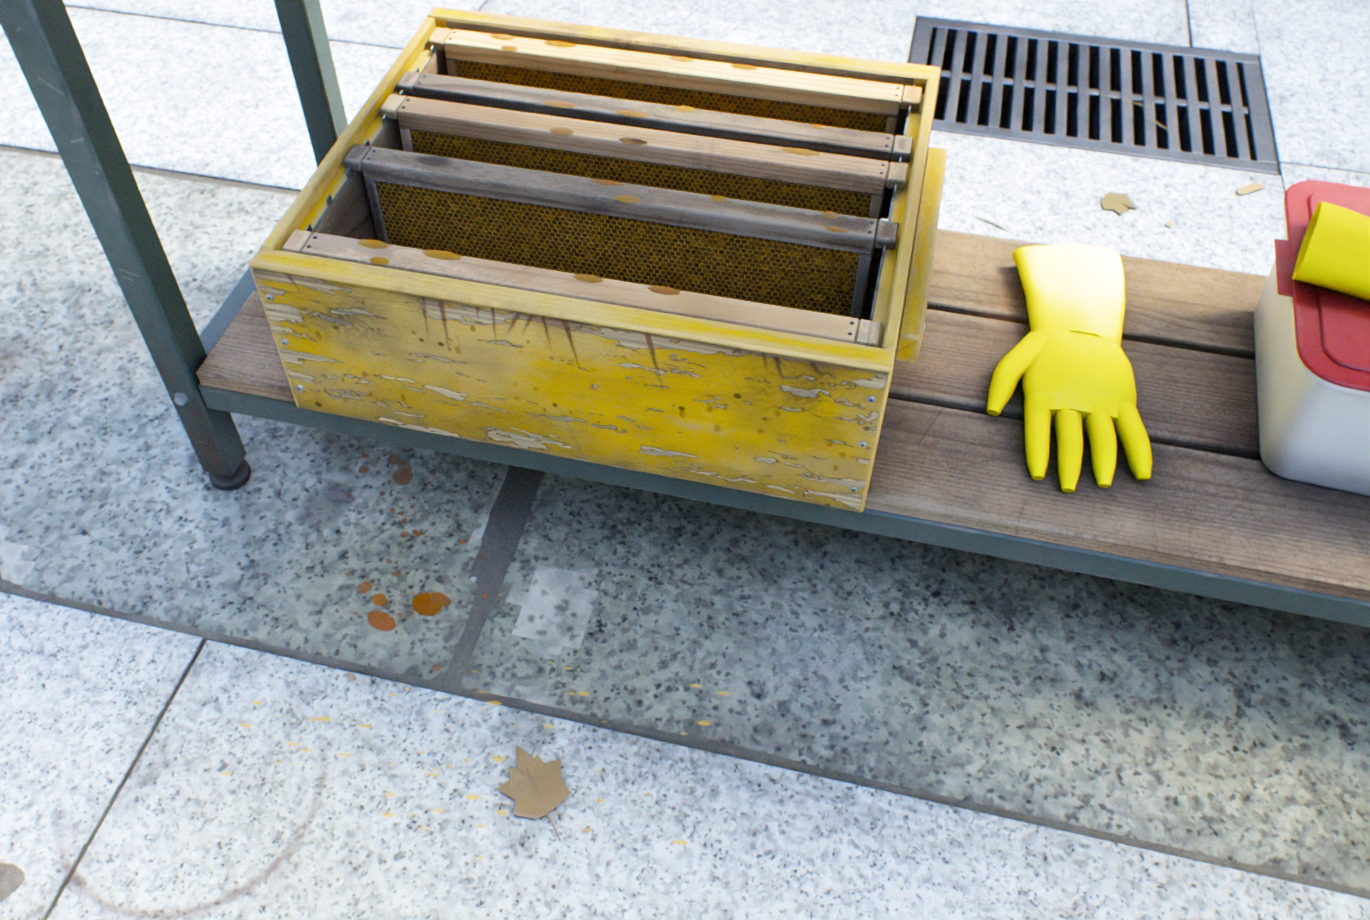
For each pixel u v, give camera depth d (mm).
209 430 1143
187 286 1425
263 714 1044
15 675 1073
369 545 1166
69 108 874
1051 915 922
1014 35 1784
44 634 1101
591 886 941
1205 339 1101
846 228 958
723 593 1125
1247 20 1806
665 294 907
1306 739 1019
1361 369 883
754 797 988
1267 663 1068
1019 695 1050
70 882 947
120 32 1817
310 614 1114
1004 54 1750
